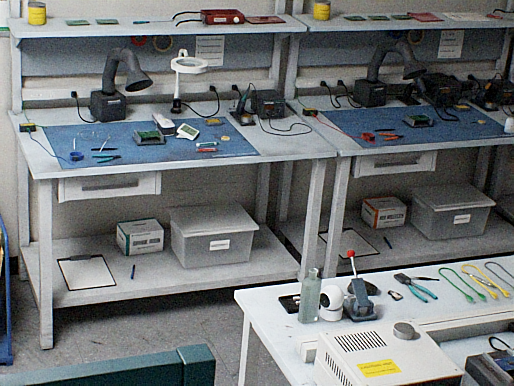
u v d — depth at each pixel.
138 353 4.445
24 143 4.261
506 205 5.840
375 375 2.571
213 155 4.315
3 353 4.278
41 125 4.474
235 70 4.992
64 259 4.770
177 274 4.736
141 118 4.669
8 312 4.177
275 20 4.729
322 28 4.738
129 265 4.777
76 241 4.958
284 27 4.659
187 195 5.191
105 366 1.123
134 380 1.128
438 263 5.511
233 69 4.986
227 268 4.834
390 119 4.957
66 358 4.361
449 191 5.429
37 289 4.497
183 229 4.728
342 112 4.993
